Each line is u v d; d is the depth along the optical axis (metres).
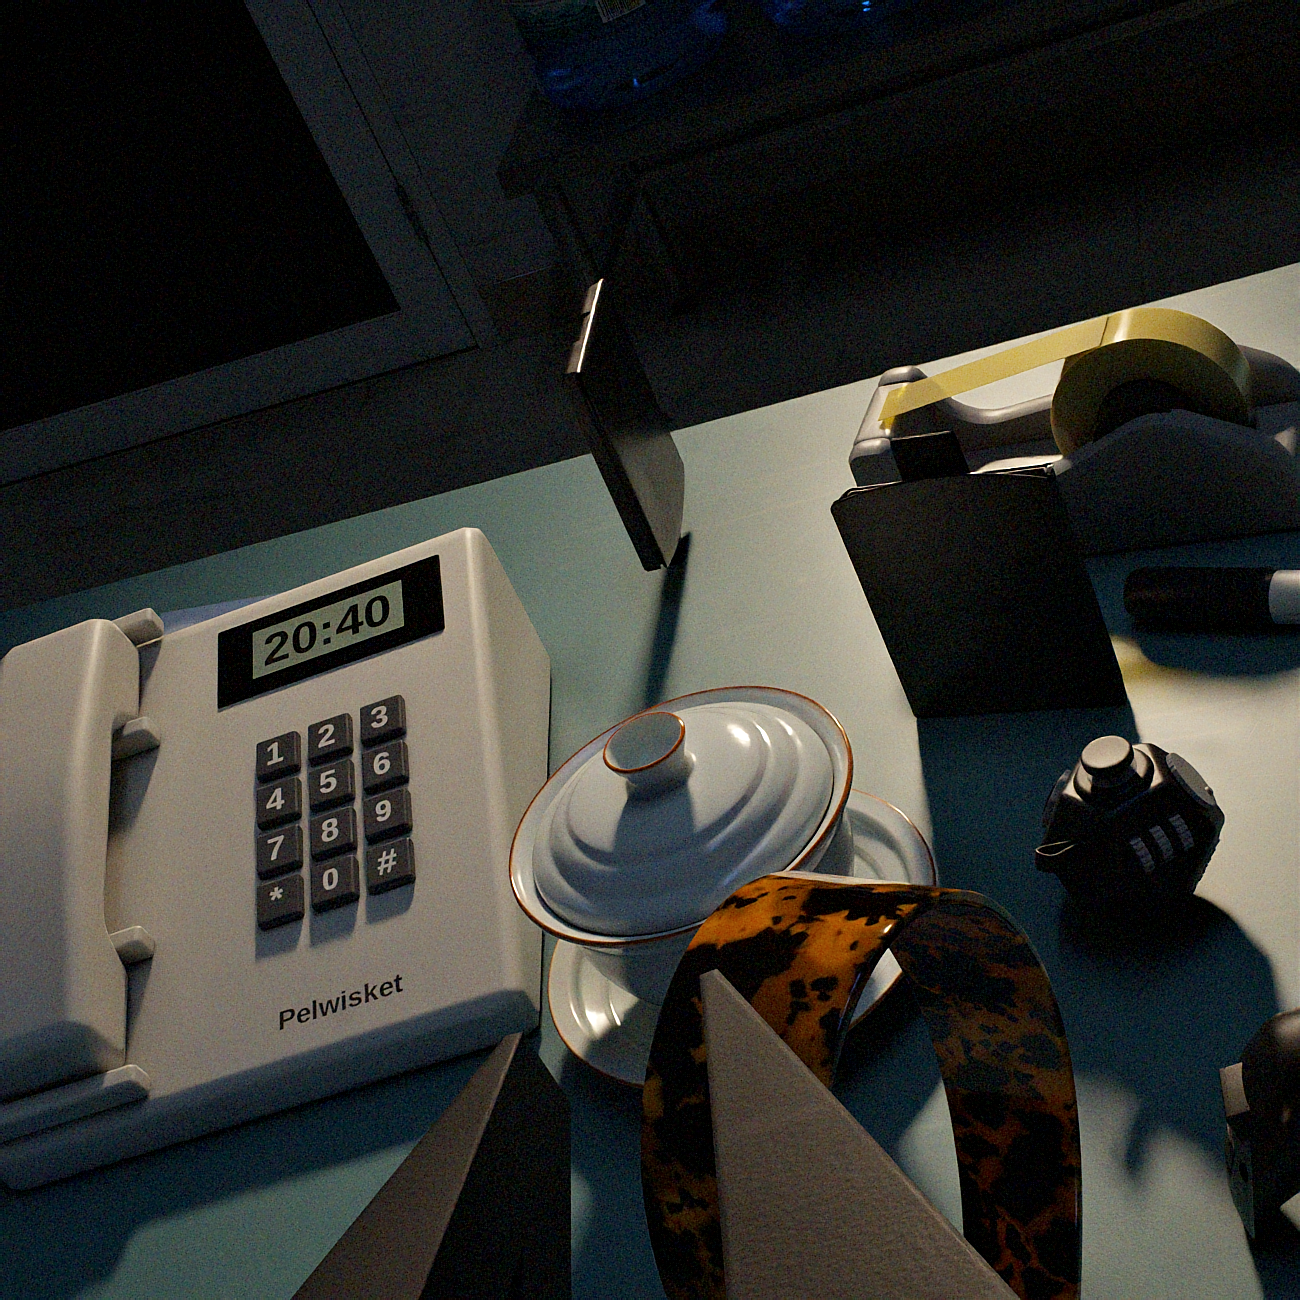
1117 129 2.968
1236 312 0.833
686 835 0.581
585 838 0.597
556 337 3.261
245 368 3.417
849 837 0.608
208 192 3.238
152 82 3.138
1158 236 2.793
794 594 0.798
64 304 3.399
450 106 3.088
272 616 0.784
